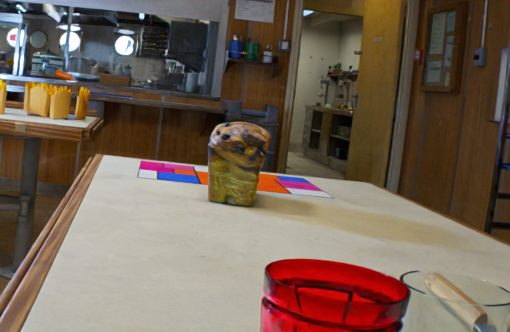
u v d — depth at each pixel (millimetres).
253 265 737
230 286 647
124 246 768
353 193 1422
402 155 4840
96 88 4902
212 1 4856
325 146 9423
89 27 14417
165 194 1169
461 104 3985
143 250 759
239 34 4838
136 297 586
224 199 1132
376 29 5386
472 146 3785
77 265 669
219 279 669
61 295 570
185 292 615
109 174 1345
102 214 939
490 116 3601
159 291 611
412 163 4666
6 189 4971
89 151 4932
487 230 2559
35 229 3844
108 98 4587
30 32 14473
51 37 14462
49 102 2850
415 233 1011
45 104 2843
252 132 1111
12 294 580
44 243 746
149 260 717
